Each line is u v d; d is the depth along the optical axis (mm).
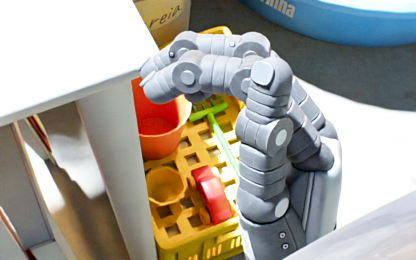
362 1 1376
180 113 1394
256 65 372
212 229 1162
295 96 432
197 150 1422
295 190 419
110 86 682
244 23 1621
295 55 1579
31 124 1216
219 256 1292
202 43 428
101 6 713
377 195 1402
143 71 441
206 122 1458
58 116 1464
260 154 387
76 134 1443
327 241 138
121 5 715
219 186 1312
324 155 416
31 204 770
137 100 1397
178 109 1397
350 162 1439
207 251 1247
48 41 686
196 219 1357
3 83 658
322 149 417
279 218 420
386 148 1460
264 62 369
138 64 680
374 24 1491
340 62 1574
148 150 1354
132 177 909
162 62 436
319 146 414
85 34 693
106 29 698
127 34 696
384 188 1411
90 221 1344
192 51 418
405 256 112
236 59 409
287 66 374
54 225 798
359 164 1437
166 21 1389
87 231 1333
